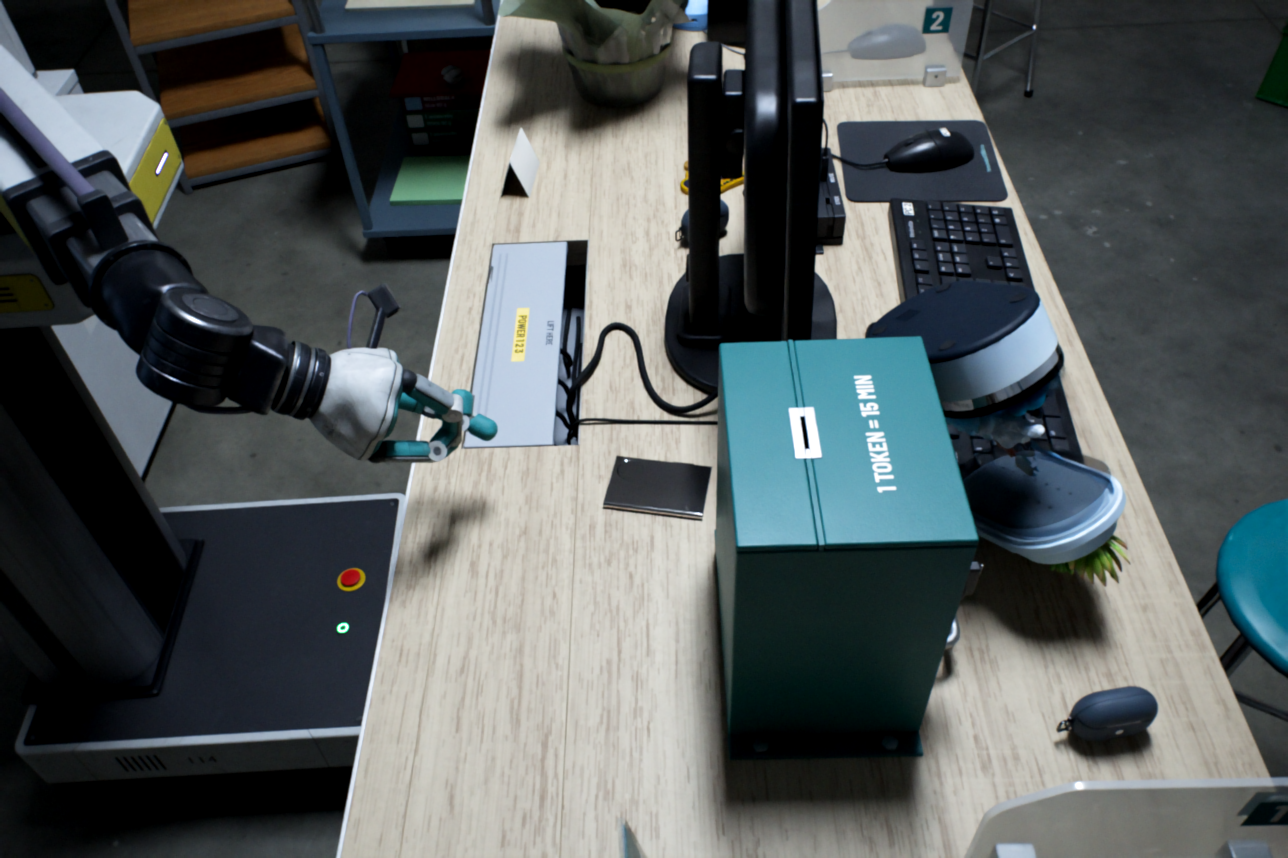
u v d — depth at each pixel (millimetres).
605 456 1048
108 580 1563
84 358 2072
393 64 3055
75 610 1528
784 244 877
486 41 3138
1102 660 865
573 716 855
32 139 892
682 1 1430
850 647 735
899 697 786
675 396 1100
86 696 1673
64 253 871
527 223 1325
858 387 742
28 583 1464
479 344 1173
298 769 1692
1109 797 786
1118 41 3460
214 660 1715
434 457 890
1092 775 799
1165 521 2119
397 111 3390
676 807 798
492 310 1211
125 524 1623
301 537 1882
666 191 1357
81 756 1630
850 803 793
